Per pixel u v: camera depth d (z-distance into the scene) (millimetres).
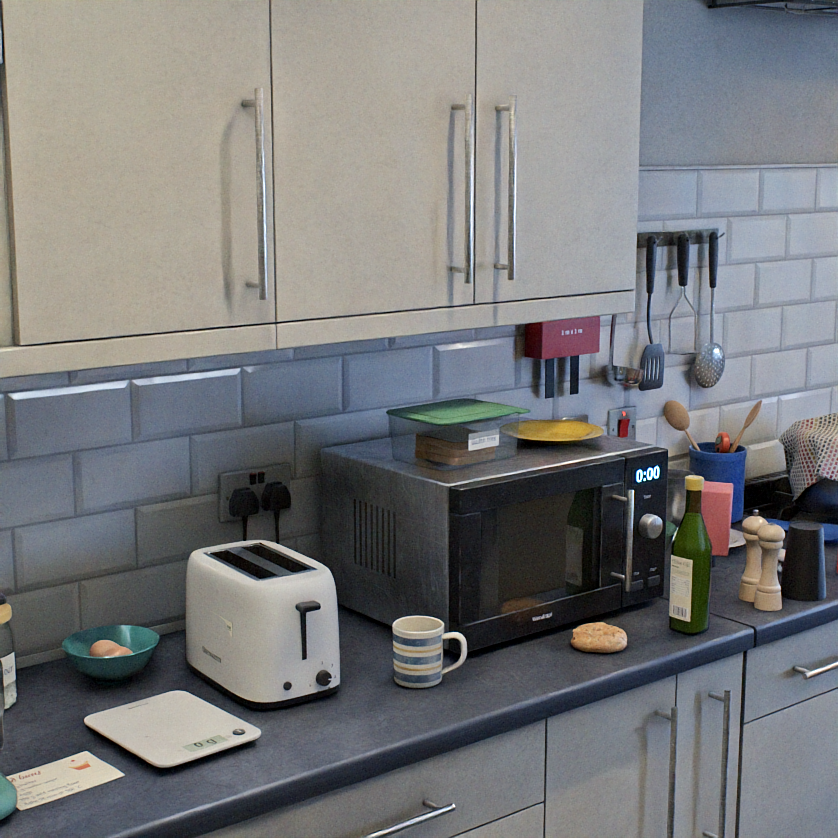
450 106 2275
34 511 2272
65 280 1910
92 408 2308
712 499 2699
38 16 1834
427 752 2041
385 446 2570
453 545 2292
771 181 3295
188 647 2268
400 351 2690
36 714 2108
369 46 2161
